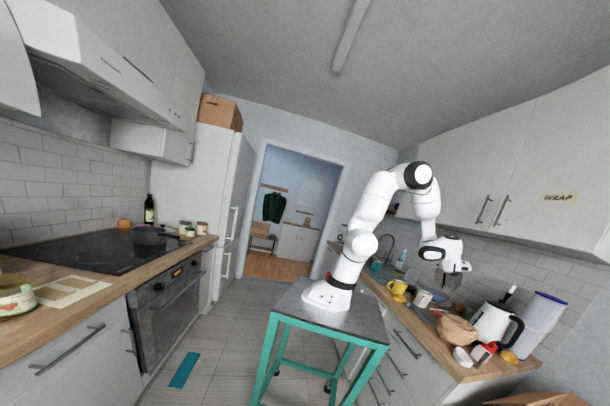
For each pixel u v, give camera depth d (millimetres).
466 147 976
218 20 846
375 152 2257
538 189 606
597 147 433
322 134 2090
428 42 746
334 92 1418
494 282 969
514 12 524
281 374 1262
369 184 630
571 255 610
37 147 558
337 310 725
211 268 1577
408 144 2039
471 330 635
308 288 865
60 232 731
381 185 604
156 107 670
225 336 1482
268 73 1321
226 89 1669
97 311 496
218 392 1019
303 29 847
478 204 864
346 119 1838
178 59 779
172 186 1298
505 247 947
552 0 486
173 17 847
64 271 520
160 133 904
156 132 898
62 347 385
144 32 558
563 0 483
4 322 300
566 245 500
